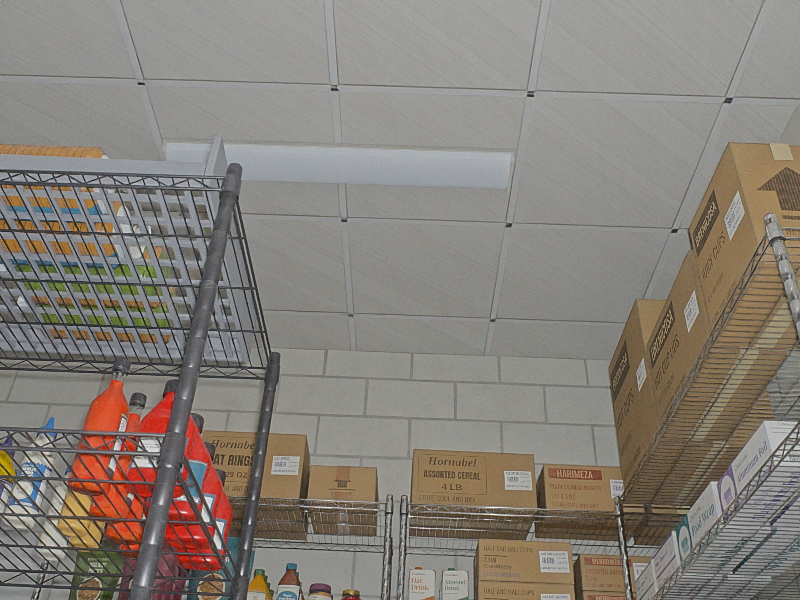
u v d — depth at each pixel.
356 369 3.876
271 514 3.138
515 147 2.855
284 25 2.497
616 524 3.061
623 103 2.681
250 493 1.638
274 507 3.081
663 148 2.830
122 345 1.792
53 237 1.506
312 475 3.088
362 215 3.168
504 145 2.850
